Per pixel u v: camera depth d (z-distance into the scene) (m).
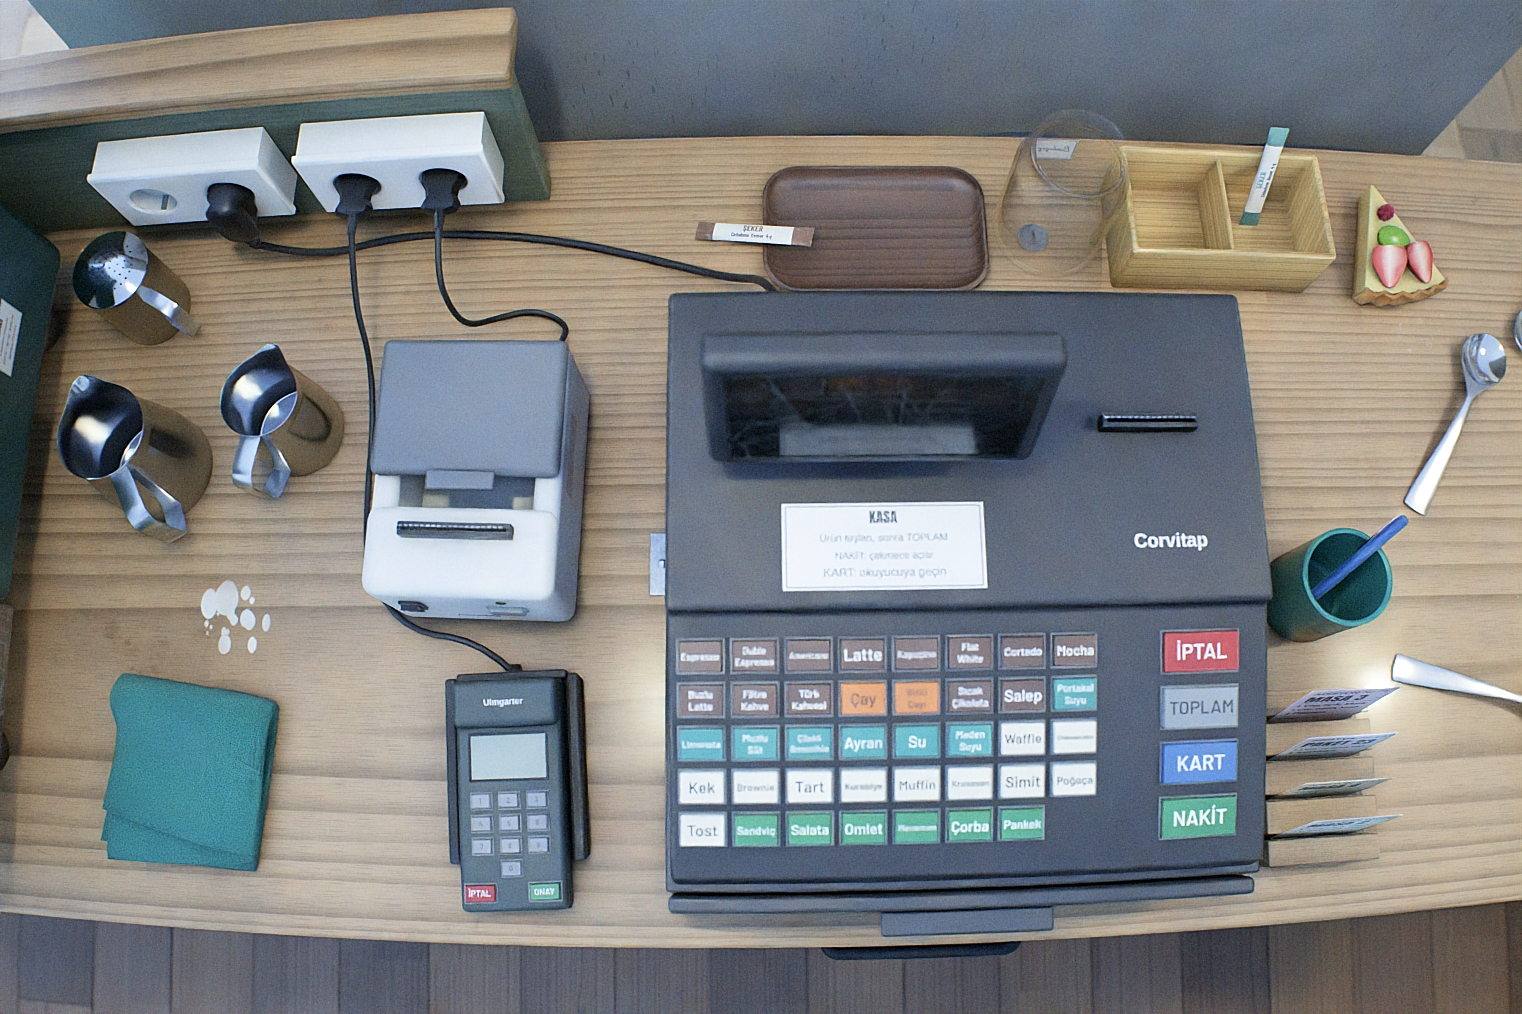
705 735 0.753
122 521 0.950
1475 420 0.955
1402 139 1.060
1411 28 0.895
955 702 0.752
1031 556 0.754
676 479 0.770
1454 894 0.861
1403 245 0.957
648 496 0.949
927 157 1.018
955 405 0.663
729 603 0.750
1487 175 1.013
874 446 0.705
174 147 0.869
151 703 0.868
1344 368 0.967
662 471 0.953
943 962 1.723
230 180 0.876
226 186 0.882
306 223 1.013
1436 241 0.996
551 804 0.849
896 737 0.752
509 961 1.732
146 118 0.849
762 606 0.751
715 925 0.869
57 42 2.149
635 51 0.968
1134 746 0.754
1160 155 0.945
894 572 0.753
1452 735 0.891
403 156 0.859
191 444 0.922
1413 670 0.901
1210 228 0.970
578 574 0.934
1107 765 0.754
